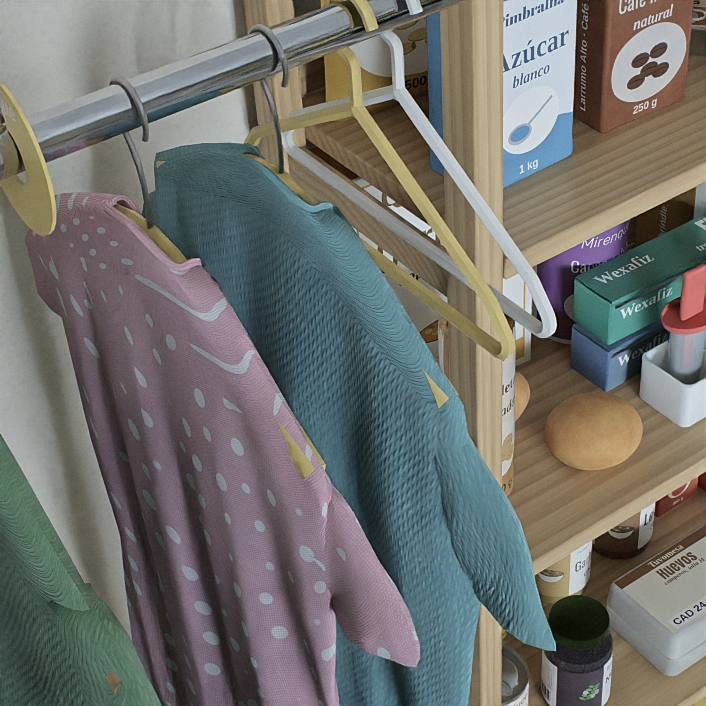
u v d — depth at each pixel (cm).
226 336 76.0
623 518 127.1
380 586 73.8
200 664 102.1
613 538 165.8
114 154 115.7
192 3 113.0
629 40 108.6
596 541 167.6
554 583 161.2
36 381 122.3
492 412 108.4
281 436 75.0
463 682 90.4
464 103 92.6
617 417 128.5
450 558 84.7
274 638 88.0
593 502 127.0
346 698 106.4
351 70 83.1
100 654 64.6
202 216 93.3
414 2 80.9
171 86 75.5
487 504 79.0
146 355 86.2
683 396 131.1
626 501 126.8
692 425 133.8
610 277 135.4
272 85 113.6
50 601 67.2
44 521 67.5
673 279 135.9
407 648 74.2
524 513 126.5
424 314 131.0
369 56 112.9
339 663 104.3
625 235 138.0
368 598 74.4
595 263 137.3
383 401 82.1
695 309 129.5
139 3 110.3
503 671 143.9
